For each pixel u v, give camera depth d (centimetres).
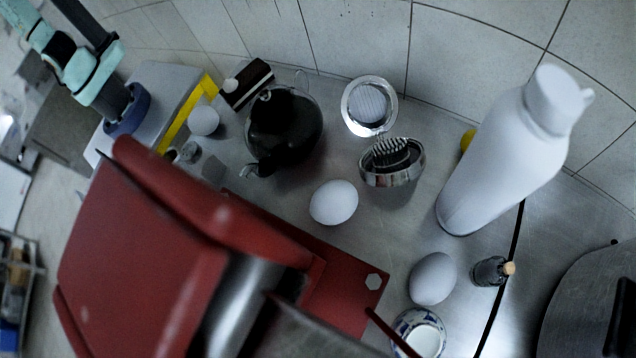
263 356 18.6
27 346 149.8
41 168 250.7
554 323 22.2
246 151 50.5
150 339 10.6
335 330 17.6
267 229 16.7
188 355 19.6
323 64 50.9
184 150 42.1
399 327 30.2
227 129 53.9
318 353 17.8
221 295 21.2
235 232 13.1
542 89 11.7
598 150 24.6
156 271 11.9
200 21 54.6
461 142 37.3
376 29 36.2
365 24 36.4
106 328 11.4
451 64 34.0
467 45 29.3
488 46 27.1
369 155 41.6
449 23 28.1
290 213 43.7
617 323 9.8
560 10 15.7
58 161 119.0
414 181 40.5
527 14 19.4
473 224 28.4
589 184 30.9
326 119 48.6
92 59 42.7
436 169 40.2
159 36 70.1
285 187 45.7
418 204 39.0
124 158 15.9
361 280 36.0
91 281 12.9
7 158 200.3
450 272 29.2
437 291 28.8
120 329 11.2
